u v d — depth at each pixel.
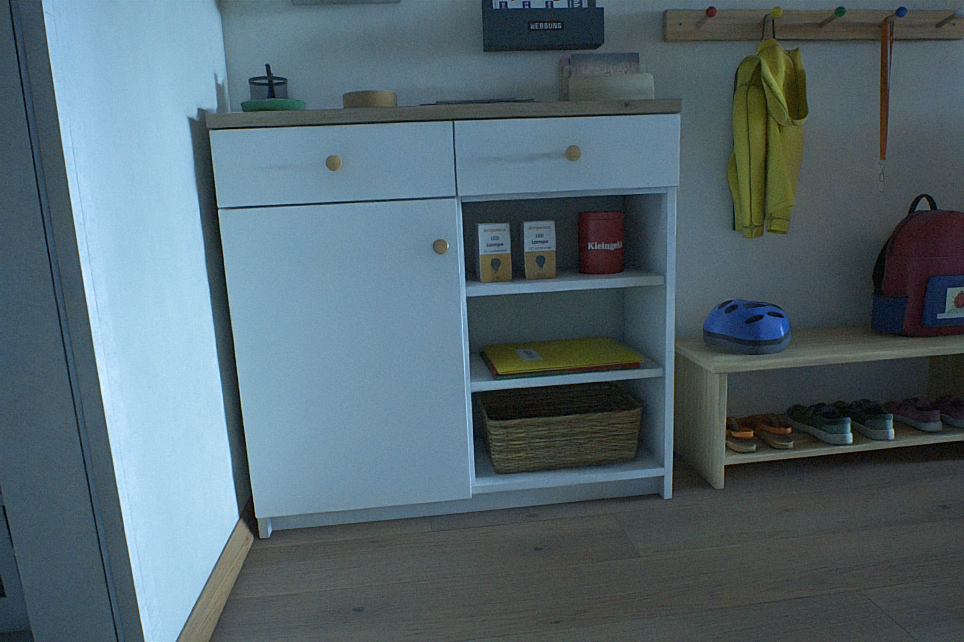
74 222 0.723
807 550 1.196
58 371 0.736
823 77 1.594
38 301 0.719
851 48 1.589
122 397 0.815
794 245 1.667
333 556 1.257
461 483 1.342
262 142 1.174
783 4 1.549
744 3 1.538
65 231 0.723
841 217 1.668
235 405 1.340
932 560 1.140
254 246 1.207
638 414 1.417
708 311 1.673
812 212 1.656
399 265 1.245
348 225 1.220
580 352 1.462
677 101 1.244
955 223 1.482
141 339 0.894
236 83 1.441
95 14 0.810
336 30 1.445
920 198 1.572
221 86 1.387
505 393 1.602
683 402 1.607
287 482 1.299
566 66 1.330
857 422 1.573
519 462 1.412
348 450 1.301
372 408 1.291
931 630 0.961
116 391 0.799
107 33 0.842
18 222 0.702
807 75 1.588
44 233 0.707
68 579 0.783
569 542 1.269
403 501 1.335
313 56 1.450
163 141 1.025
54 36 0.700
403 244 1.238
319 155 1.190
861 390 1.769
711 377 1.445
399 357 1.278
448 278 1.260
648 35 1.526
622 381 1.653
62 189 0.715
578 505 1.418
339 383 1.274
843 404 1.649
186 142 1.137
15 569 1.028
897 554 1.165
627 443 1.428
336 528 1.365
